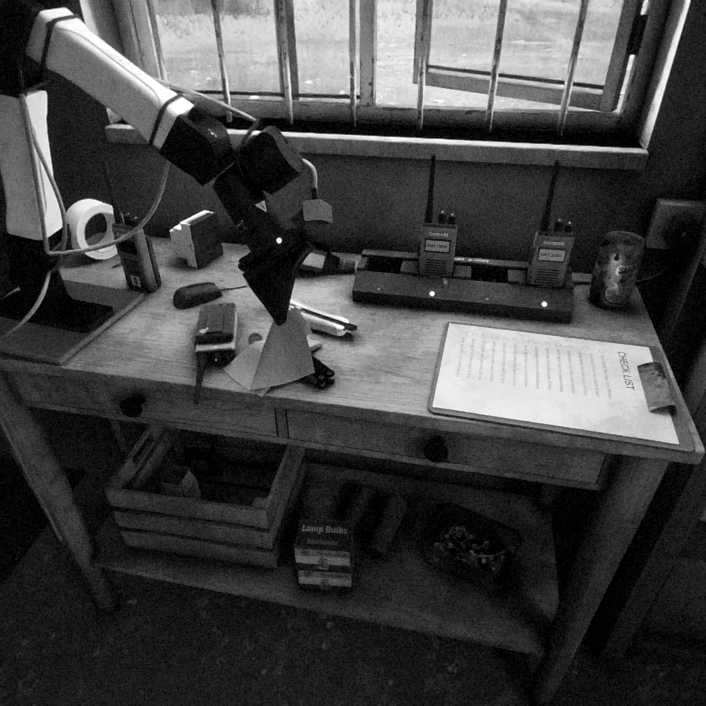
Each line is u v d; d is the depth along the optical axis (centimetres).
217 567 119.7
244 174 71.5
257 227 73.4
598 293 92.6
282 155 69.2
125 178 117.2
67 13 66.7
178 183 115.3
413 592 114.6
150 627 129.6
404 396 75.2
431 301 92.8
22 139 72.4
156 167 114.2
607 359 81.0
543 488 128.4
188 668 122.0
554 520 147.7
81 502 159.7
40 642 127.0
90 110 110.1
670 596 110.1
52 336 85.9
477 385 76.3
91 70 66.5
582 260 106.8
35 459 100.6
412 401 74.4
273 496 111.0
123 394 87.4
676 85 87.6
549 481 79.4
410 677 120.1
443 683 119.1
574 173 98.1
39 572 141.5
